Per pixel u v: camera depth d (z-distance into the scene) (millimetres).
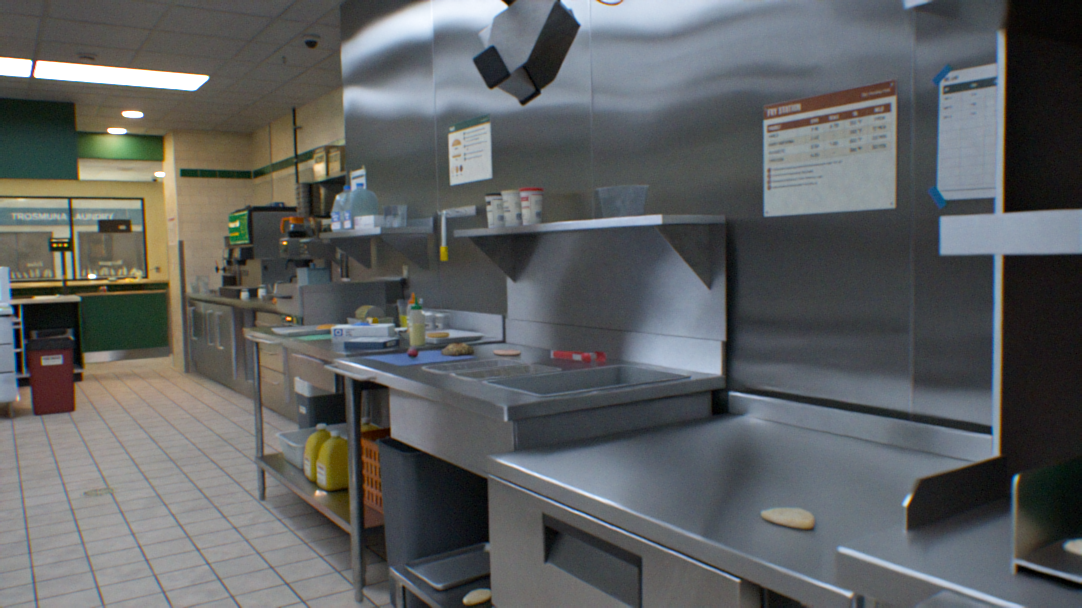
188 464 5209
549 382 2491
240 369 7670
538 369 2685
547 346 3160
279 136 8812
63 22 5110
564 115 3066
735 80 2364
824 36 2108
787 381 2269
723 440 2029
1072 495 986
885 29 1965
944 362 1889
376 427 4028
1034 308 1232
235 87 7159
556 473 1763
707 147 2470
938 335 1898
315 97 7691
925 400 1933
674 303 2580
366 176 4692
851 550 1003
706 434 2098
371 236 4329
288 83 7033
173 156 9338
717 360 2417
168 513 4206
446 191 3886
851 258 2078
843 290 2103
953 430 1812
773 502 1527
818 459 1826
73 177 7683
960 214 1839
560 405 2100
